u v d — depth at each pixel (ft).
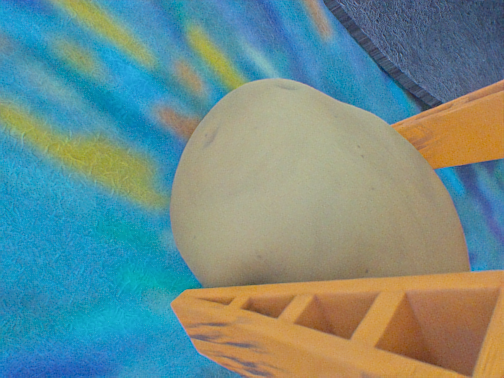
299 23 0.403
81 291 0.280
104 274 0.289
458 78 0.504
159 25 0.321
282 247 0.201
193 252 0.230
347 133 0.234
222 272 0.215
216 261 0.214
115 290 0.293
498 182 0.610
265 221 0.202
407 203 0.233
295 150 0.217
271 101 0.239
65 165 0.278
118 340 0.293
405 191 0.237
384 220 0.215
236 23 0.361
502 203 0.613
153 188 0.312
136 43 0.310
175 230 0.249
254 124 0.234
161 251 0.313
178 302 0.228
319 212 0.202
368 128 0.258
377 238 0.212
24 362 0.260
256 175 0.213
